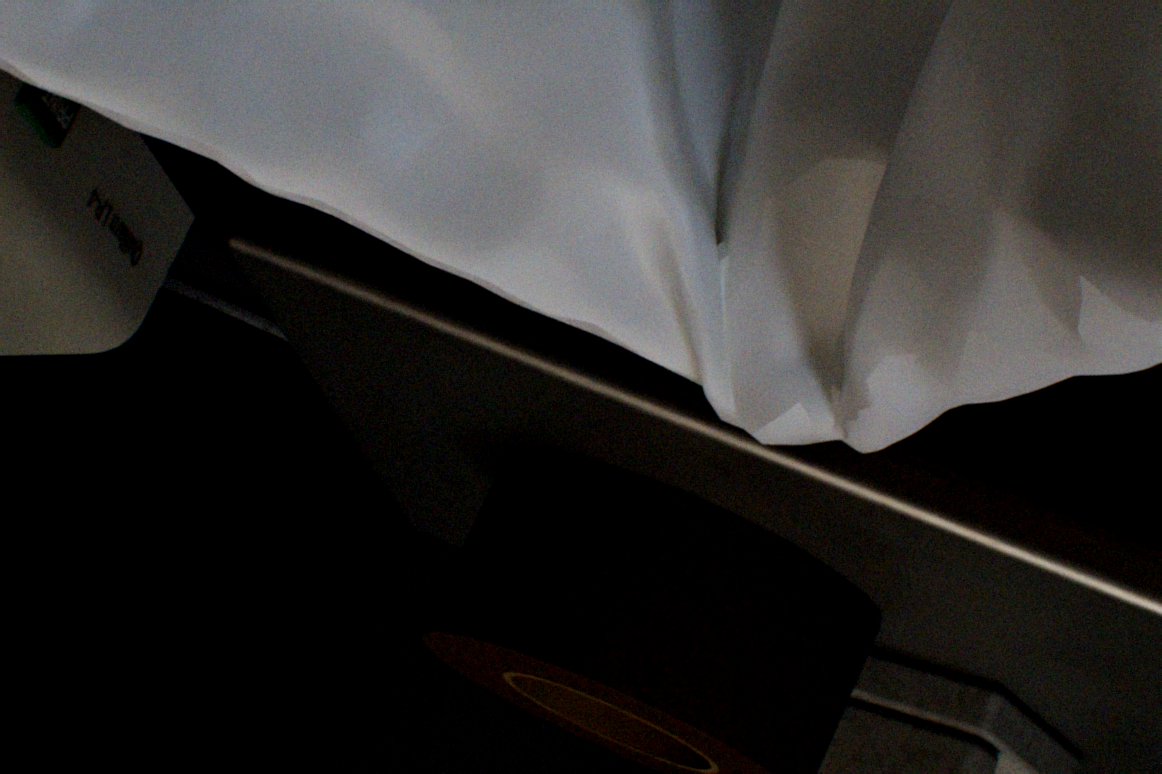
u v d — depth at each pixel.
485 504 1.132
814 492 1.001
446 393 1.093
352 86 0.339
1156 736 1.120
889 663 1.177
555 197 0.340
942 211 0.301
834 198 0.334
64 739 1.508
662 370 0.998
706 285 0.343
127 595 1.525
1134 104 0.276
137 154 0.893
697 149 0.346
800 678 1.088
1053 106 0.284
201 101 0.338
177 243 0.946
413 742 1.504
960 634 1.101
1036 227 0.282
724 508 1.076
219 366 1.552
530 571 1.084
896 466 0.980
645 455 1.053
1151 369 0.990
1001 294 0.293
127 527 1.533
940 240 0.301
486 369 1.035
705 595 1.071
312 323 1.081
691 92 0.346
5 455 1.543
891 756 1.160
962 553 0.993
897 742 1.161
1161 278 0.267
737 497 1.052
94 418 1.547
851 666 1.114
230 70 0.338
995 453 0.988
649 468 1.068
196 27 0.336
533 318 1.008
